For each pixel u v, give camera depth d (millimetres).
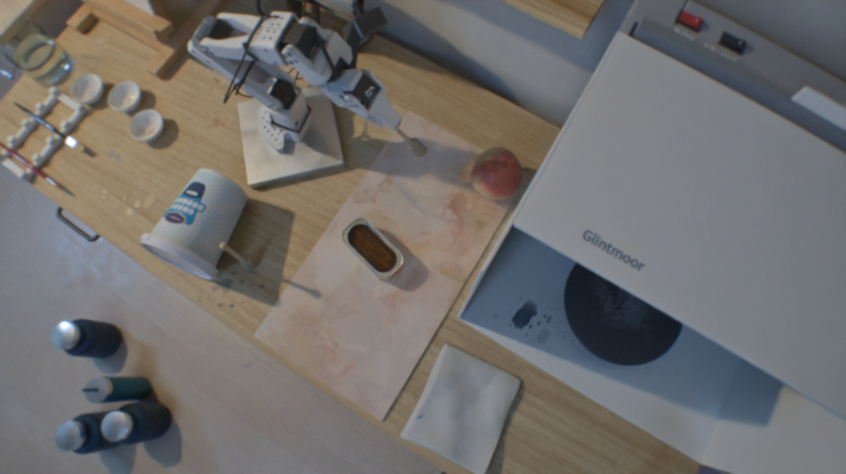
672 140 409
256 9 863
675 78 427
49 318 1448
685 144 408
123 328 1437
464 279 709
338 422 1352
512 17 665
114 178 770
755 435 549
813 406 483
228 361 1405
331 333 689
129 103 806
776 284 371
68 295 1469
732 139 409
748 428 569
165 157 779
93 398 1179
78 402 1374
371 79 545
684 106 419
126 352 1416
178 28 855
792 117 415
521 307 693
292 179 763
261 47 497
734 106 418
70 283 1480
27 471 1317
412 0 752
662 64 432
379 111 566
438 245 724
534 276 706
